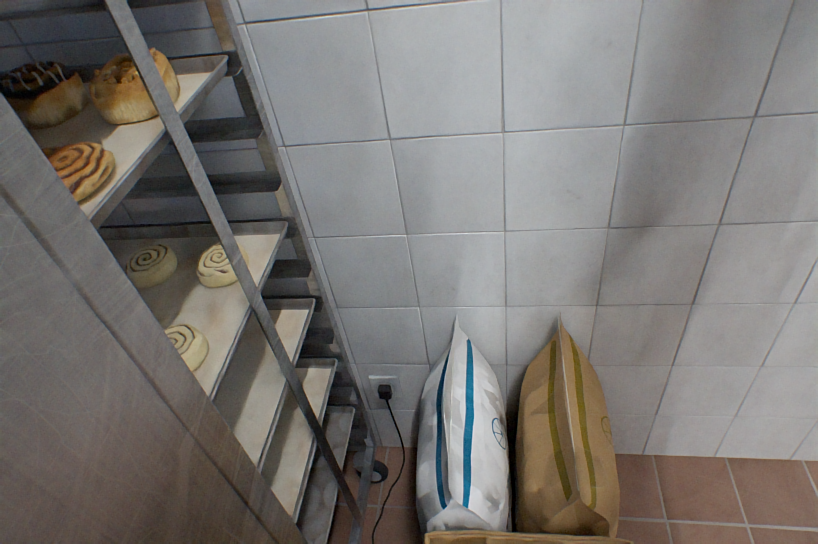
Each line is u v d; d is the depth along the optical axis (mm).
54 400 317
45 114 667
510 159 914
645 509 1421
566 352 1105
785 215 930
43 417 309
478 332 1233
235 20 801
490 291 1137
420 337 1267
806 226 941
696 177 898
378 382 1399
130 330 378
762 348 1167
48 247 312
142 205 1076
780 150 849
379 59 818
